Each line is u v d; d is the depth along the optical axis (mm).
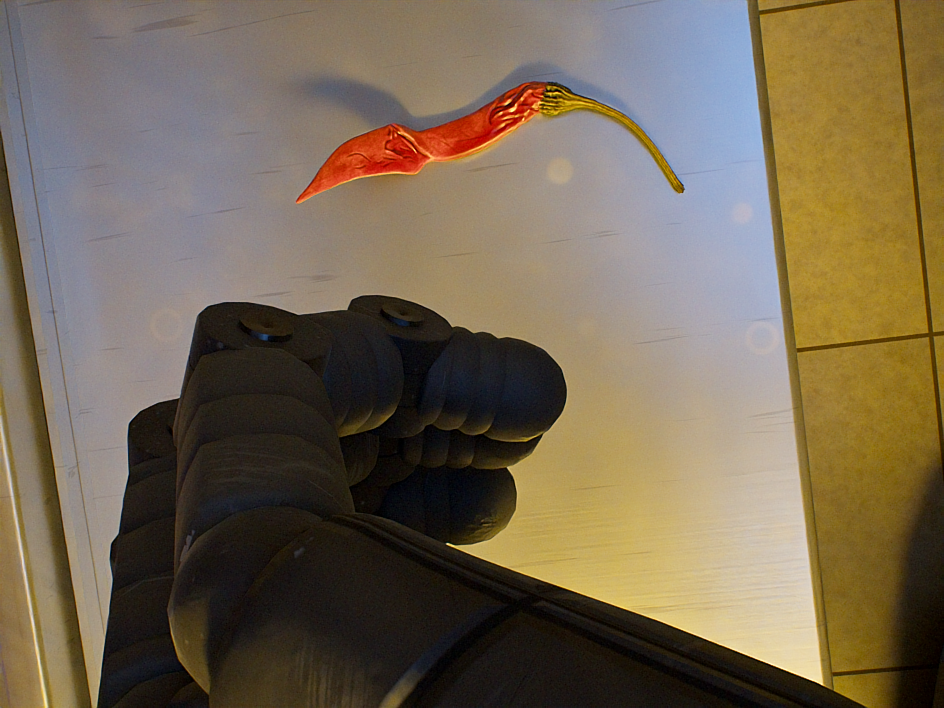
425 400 111
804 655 329
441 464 130
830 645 1060
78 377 348
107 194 342
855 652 1058
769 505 327
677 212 323
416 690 60
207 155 337
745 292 322
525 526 336
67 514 335
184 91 337
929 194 1015
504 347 114
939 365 1027
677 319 325
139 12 336
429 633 62
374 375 104
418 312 113
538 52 323
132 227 342
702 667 61
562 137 325
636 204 324
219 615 68
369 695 61
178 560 76
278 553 68
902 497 1041
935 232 1017
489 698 59
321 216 335
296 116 333
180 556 76
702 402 327
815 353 1039
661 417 328
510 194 328
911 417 1034
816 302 1035
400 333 108
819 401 1042
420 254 332
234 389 88
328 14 330
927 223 1017
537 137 326
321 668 62
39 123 343
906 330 1028
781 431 325
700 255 323
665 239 324
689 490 329
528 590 66
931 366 1028
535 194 327
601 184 325
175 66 336
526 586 66
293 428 83
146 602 88
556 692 59
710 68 318
